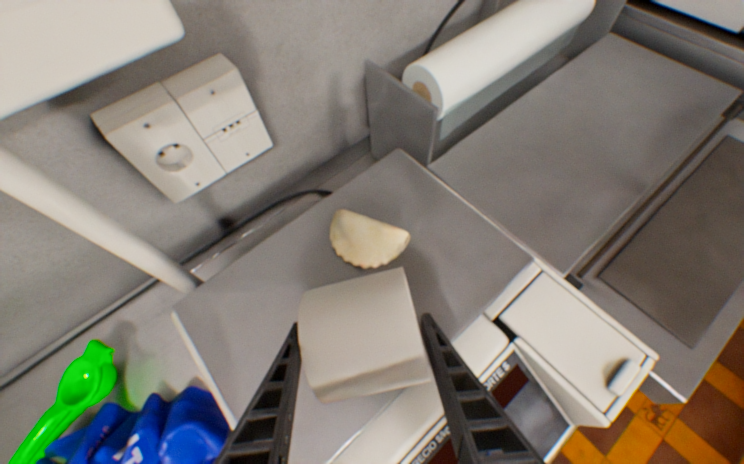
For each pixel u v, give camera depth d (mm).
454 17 601
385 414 322
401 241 381
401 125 477
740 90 535
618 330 352
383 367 161
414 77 477
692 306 404
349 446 310
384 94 463
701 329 391
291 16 401
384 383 166
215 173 429
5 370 463
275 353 335
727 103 521
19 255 375
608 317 357
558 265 402
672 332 391
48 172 341
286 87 463
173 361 462
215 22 352
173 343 475
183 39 342
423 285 363
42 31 165
